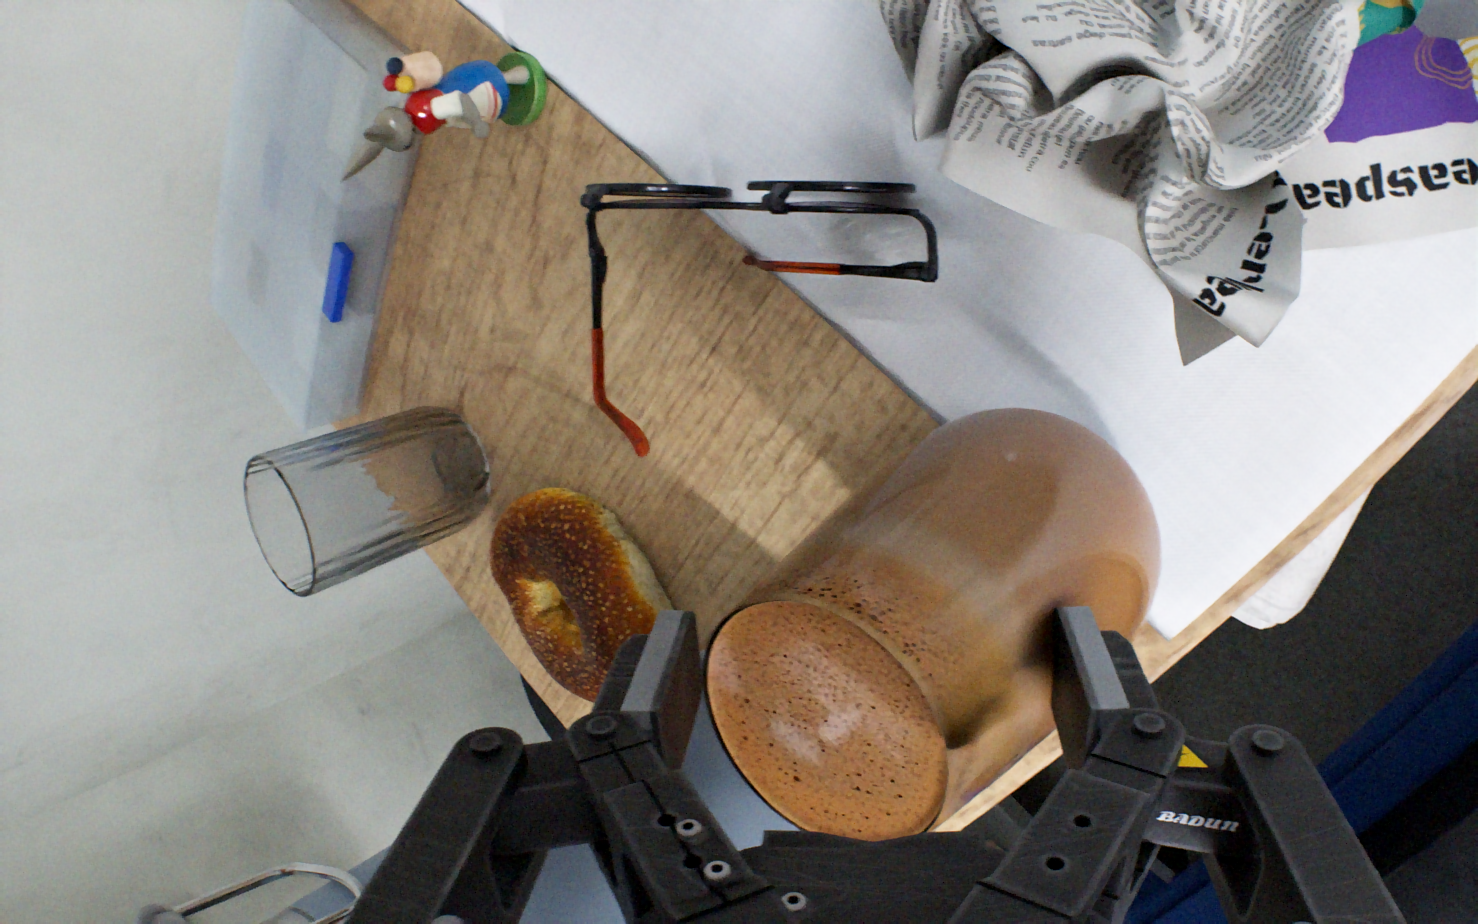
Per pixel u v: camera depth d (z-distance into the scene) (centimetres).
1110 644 17.1
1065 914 9.7
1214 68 19.5
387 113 30.6
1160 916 89.2
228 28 50.2
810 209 23.9
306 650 112.4
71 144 47.2
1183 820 13.4
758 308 31.7
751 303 31.9
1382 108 18.6
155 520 75.5
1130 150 21.8
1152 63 19.0
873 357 29.4
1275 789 12.1
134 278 57.6
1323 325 21.0
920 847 12.2
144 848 93.6
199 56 50.0
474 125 32.0
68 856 87.9
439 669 132.2
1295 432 22.1
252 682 107.6
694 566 37.0
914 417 29.2
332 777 112.5
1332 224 20.0
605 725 14.7
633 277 34.8
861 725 17.3
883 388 29.6
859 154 27.7
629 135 33.0
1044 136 22.0
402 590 120.7
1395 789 69.8
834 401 30.9
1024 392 26.6
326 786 111.2
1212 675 100.7
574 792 14.4
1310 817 11.4
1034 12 19.6
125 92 47.8
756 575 35.1
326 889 20.1
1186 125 18.4
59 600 71.8
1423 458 81.2
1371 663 88.7
